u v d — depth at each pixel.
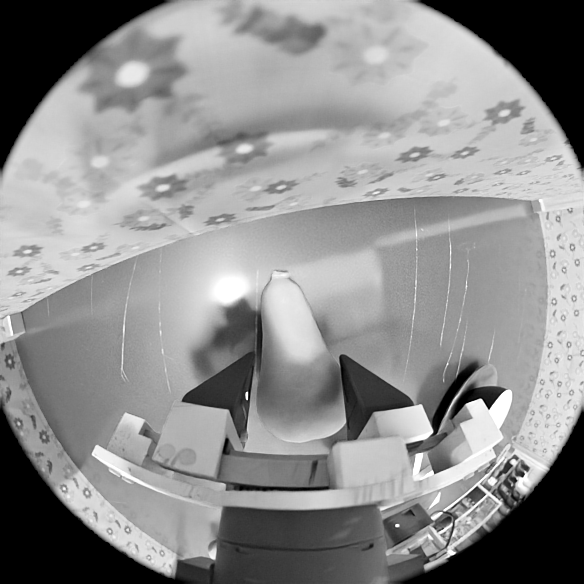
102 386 0.145
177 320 0.157
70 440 0.132
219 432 0.060
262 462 0.055
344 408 0.117
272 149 0.068
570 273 0.189
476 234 0.202
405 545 0.126
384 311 0.183
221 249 0.159
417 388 0.196
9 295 0.064
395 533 0.148
